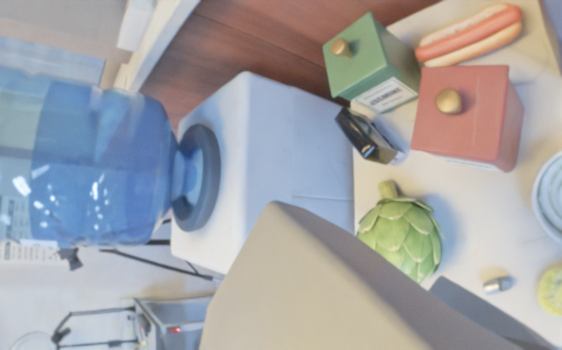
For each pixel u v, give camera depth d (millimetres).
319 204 516
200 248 505
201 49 528
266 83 475
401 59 317
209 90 711
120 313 1772
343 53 307
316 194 515
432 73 241
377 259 69
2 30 512
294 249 70
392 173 380
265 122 464
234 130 451
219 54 547
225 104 488
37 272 1511
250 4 404
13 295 1401
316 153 527
